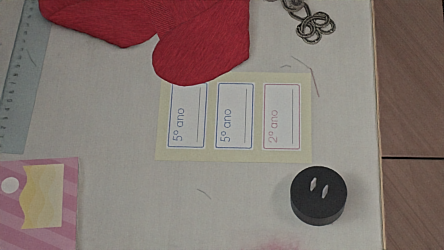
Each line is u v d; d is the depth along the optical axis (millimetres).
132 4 1084
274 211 955
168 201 960
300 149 990
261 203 960
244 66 1044
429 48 1923
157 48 1052
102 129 1003
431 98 1862
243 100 1020
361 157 987
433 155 1797
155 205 958
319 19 1076
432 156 1797
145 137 998
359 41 1061
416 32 1943
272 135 998
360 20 1076
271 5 1087
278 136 998
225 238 940
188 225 947
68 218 941
